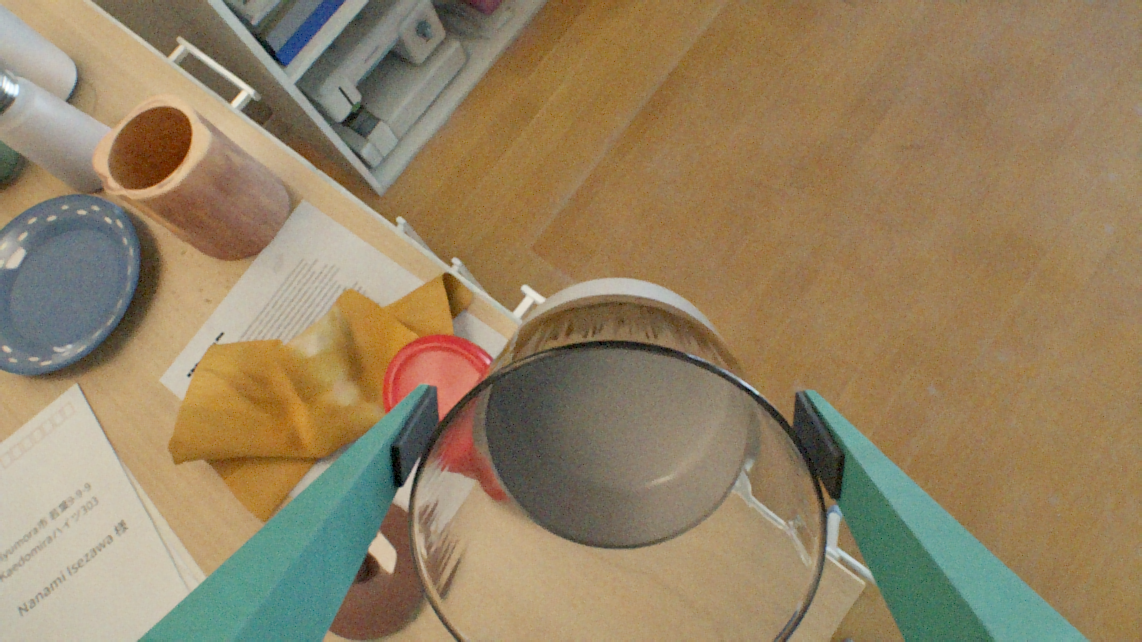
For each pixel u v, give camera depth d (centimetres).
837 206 134.1
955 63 138.7
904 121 136.9
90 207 53.9
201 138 43.9
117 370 51.2
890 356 124.4
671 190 140.8
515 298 139.6
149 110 45.6
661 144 144.2
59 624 46.0
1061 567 110.8
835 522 111.5
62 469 49.3
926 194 131.9
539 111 151.4
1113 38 134.8
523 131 150.6
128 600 45.7
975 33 139.9
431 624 42.4
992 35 139.3
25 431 50.7
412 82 148.0
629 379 22.4
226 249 50.5
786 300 130.5
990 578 9.3
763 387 126.6
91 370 51.6
